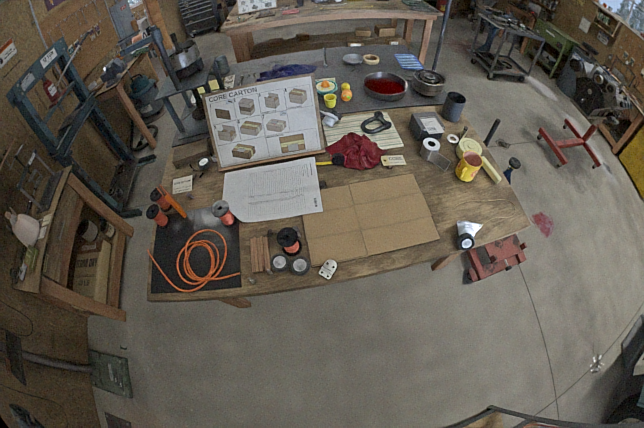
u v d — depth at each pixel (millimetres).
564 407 862
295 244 771
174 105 2695
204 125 1152
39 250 683
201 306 1445
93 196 1268
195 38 4064
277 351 1317
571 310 1321
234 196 922
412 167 999
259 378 1210
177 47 855
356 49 1582
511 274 1553
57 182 938
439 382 1185
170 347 1252
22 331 437
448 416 1041
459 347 1304
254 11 2253
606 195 1924
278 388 1182
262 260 774
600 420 605
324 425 1051
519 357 1202
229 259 784
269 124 952
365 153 1024
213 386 1143
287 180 963
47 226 773
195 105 1249
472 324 1382
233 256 790
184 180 953
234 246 811
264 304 1484
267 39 3634
